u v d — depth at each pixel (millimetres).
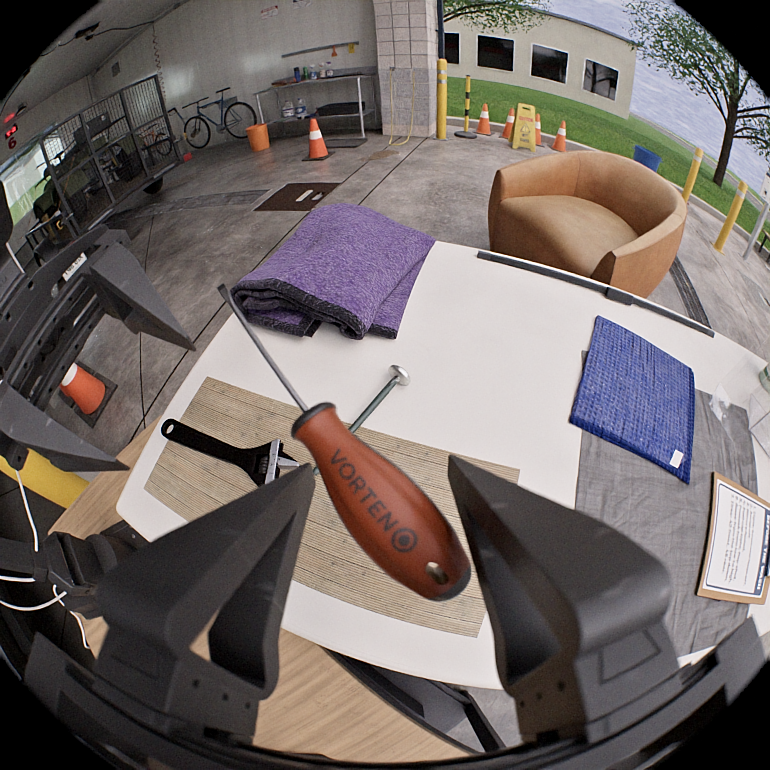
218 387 382
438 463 316
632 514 261
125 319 144
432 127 3315
